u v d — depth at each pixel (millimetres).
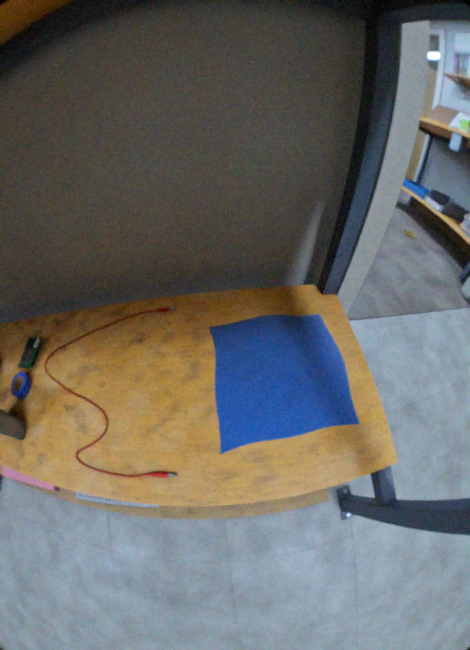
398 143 241
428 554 220
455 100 470
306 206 381
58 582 186
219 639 150
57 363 395
